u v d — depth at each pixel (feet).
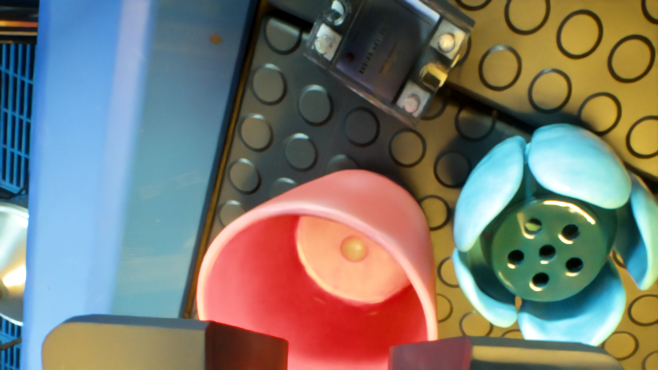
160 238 1.180
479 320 1.220
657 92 0.951
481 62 0.977
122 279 1.189
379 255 1.152
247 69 1.124
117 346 0.376
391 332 1.119
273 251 1.108
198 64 1.000
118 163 1.039
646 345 1.179
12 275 1.912
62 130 1.018
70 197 1.083
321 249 1.171
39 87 0.991
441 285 1.196
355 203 0.865
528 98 0.991
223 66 1.029
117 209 1.089
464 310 1.215
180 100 1.022
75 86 0.974
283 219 1.087
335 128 1.077
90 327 0.372
